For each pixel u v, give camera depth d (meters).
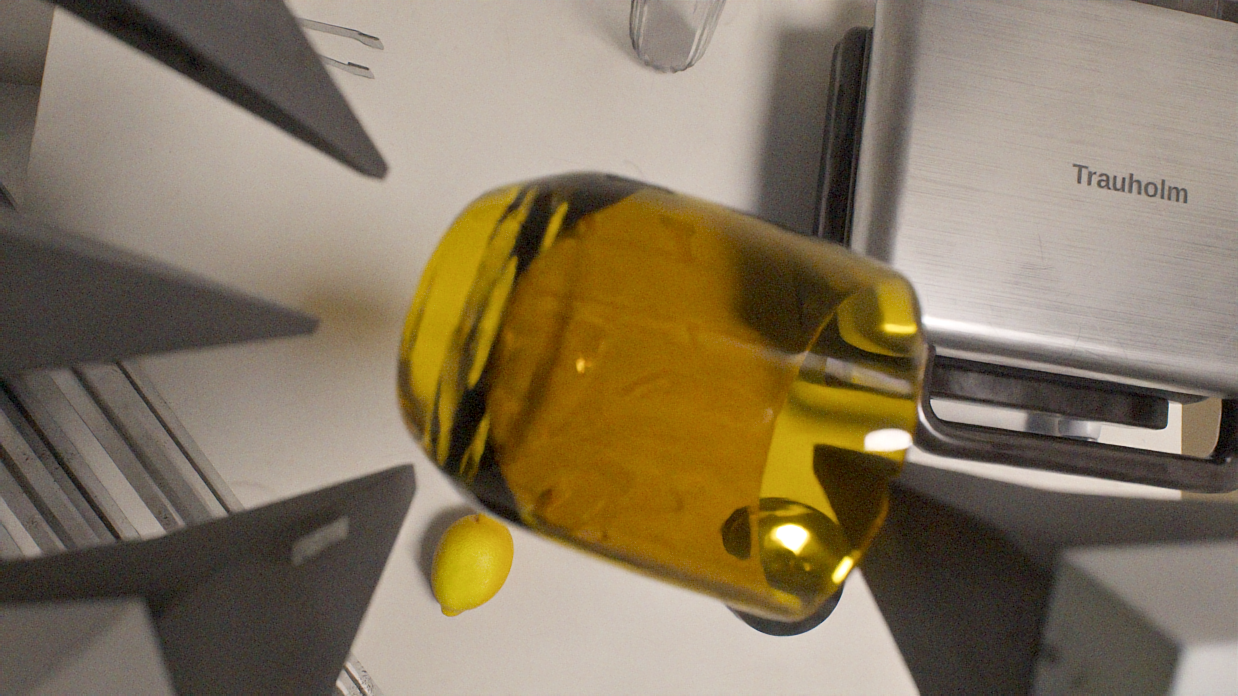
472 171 0.399
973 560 0.060
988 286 0.302
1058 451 0.312
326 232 0.387
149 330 0.058
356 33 0.389
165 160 0.380
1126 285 0.310
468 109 0.402
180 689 0.051
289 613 0.067
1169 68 0.322
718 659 0.392
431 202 0.395
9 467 0.334
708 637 0.392
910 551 0.074
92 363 0.054
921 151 0.304
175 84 0.384
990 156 0.308
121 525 0.354
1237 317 0.315
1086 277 0.308
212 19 0.053
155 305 0.058
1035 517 0.059
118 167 0.377
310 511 0.076
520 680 0.379
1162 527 0.055
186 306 0.061
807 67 0.428
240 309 0.066
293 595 0.068
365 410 0.381
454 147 0.399
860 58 0.375
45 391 0.364
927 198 0.303
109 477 0.364
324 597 0.075
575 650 0.383
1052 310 0.305
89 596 0.052
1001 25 0.314
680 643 0.390
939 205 0.303
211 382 0.373
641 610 0.389
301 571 0.070
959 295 0.300
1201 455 1.260
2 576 0.056
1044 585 0.050
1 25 0.655
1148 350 0.309
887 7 0.323
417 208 0.394
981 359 0.317
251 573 0.061
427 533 0.380
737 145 0.419
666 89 0.416
